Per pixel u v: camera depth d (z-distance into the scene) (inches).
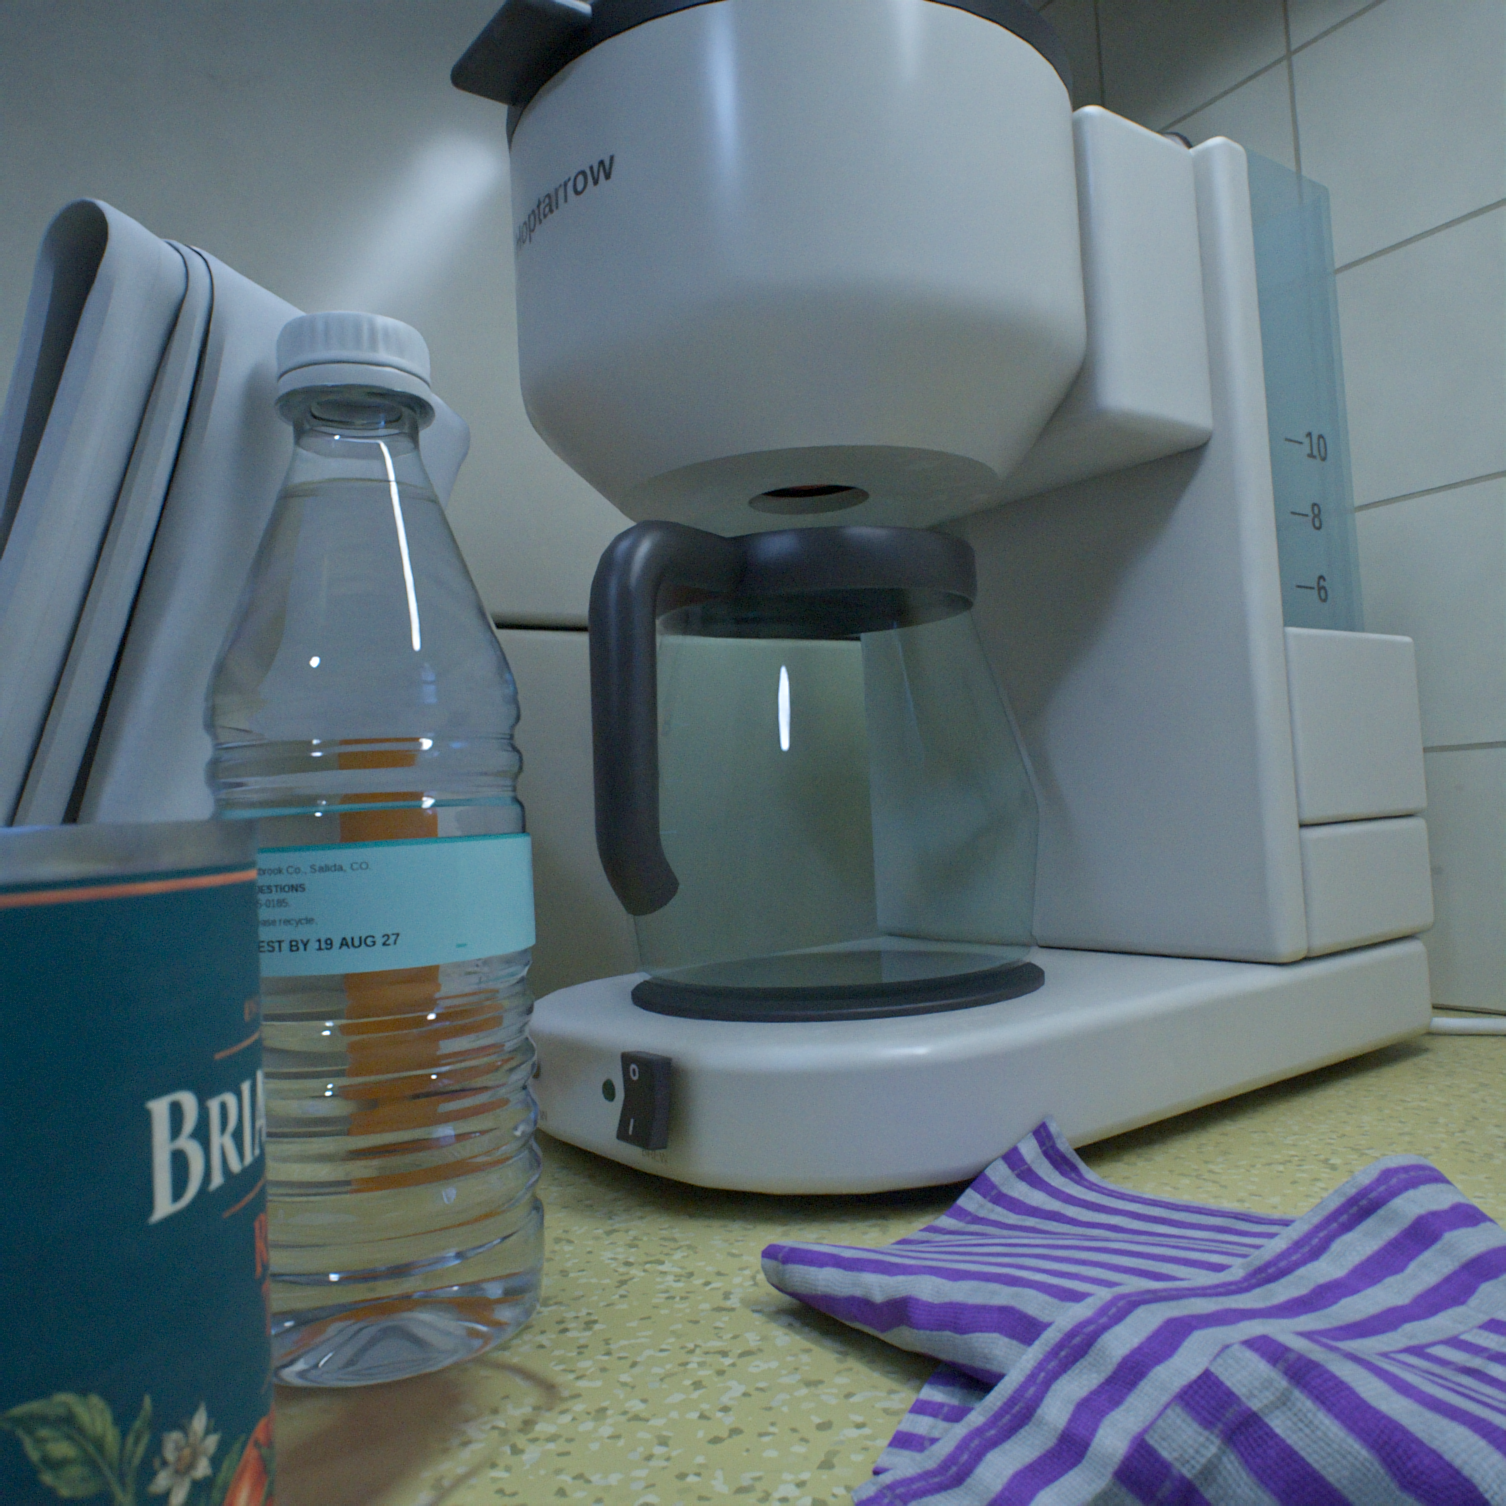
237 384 10.01
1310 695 16.07
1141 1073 13.38
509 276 22.81
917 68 12.89
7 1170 3.63
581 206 13.58
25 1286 3.64
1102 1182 12.21
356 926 8.90
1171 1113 13.73
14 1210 3.63
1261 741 15.48
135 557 9.85
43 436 9.03
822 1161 11.70
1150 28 25.21
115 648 9.98
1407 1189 9.02
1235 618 15.72
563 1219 12.33
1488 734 19.89
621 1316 9.87
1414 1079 16.03
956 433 14.06
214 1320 4.24
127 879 4.00
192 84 20.03
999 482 15.71
